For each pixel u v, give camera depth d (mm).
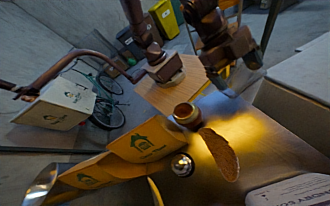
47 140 1169
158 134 264
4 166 851
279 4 635
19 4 2058
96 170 263
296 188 172
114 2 2434
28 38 1800
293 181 199
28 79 1399
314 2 1434
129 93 2409
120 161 331
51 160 1095
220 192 265
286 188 184
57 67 347
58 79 1059
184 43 2524
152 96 705
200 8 167
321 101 289
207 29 183
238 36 187
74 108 1003
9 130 991
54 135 1249
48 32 2321
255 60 221
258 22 1730
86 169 264
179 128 417
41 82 326
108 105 1866
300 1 1561
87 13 2435
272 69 396
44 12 2229
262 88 449
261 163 260
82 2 2286
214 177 286
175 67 612
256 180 248
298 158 237
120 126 1689
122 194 377
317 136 368
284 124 477
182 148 369
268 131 287
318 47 365
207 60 209
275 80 373
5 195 780
